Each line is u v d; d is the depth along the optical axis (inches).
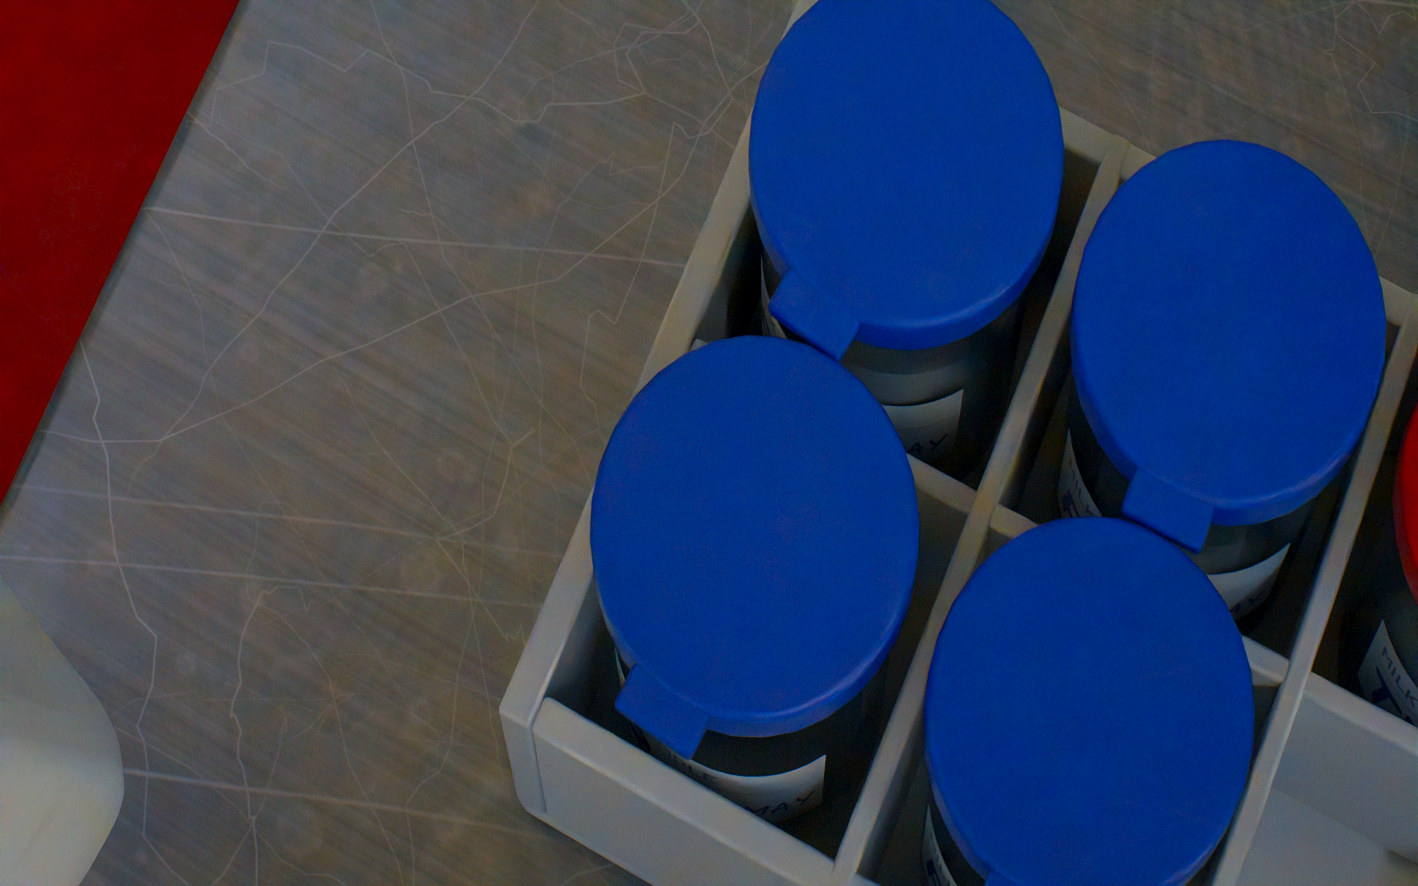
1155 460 19.27
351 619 22.38
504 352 23.12
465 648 22.29
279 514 22.69
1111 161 21.43
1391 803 20.66
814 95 20.24
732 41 24.02
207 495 22.75
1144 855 18.34
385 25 24.13
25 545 22.62
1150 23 24.00
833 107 20.21
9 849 13.36
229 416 22.97
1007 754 18.59
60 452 22.89
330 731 22.07
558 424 22.91
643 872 21.40
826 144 20.11
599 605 20.95
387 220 23.53
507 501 22.70
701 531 19.16
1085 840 18.38
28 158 34.22
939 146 20.09
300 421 22.95
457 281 23.34
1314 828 21.44
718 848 19.92
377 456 22.84
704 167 23.64
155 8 34.93
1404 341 20.88
